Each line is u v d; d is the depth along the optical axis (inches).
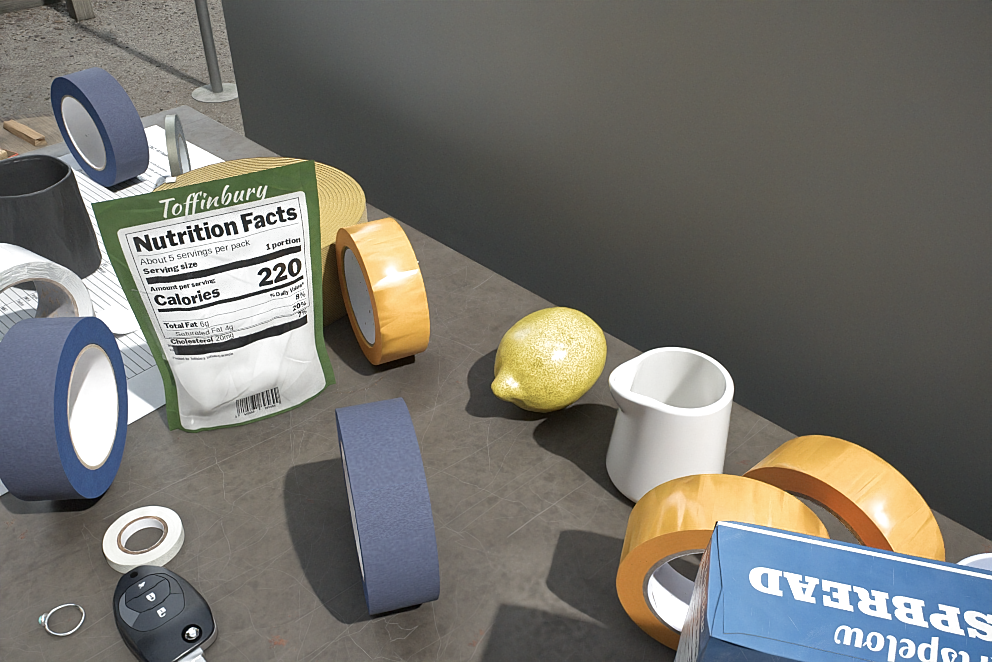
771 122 26.22
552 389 23.14
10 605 19.33
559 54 31.42
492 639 18.82
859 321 26.90
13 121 84.58
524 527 21.36
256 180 20.72
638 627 19.11
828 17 23.57
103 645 18.56
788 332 29.11
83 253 29.61
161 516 21.06
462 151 38.10
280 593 19.70
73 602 19.42
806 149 25.74
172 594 19.07
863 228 25.46
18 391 19.03
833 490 16.85
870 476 17.09
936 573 12.37
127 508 21.67
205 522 21.34
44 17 171.89
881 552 12.65
